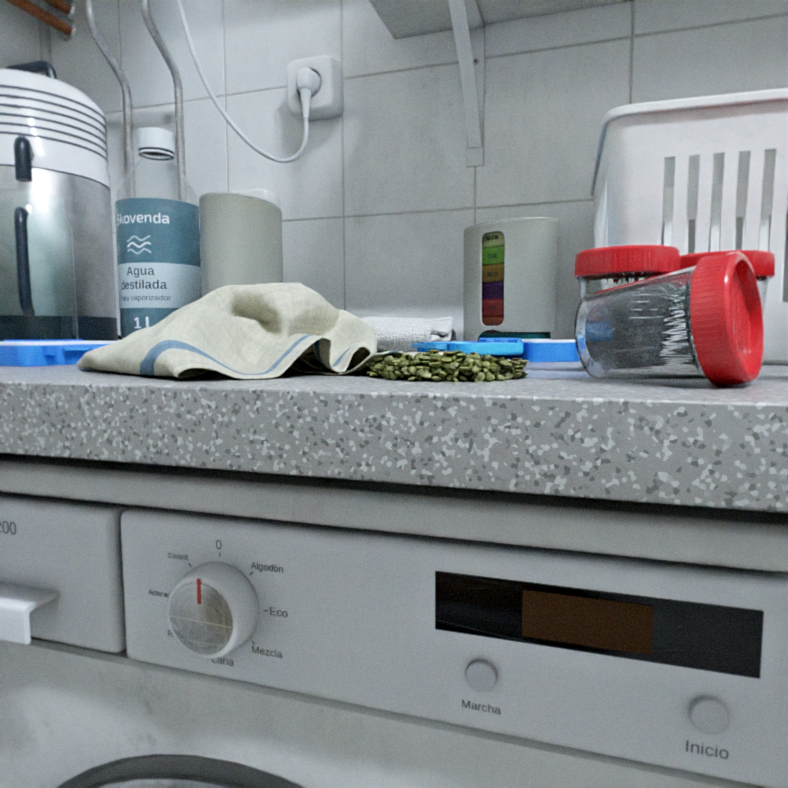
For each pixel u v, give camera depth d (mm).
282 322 437
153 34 888
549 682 297
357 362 428
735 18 733
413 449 256
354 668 330
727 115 445
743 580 268
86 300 802
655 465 227
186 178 992
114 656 392
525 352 524
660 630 278
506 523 299
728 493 220
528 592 295
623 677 286
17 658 416
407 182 878
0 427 330
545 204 821
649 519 279
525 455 242
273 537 339
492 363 326
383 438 260
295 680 343
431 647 315
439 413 251
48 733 414
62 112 766
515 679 302
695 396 236
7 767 429
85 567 384
